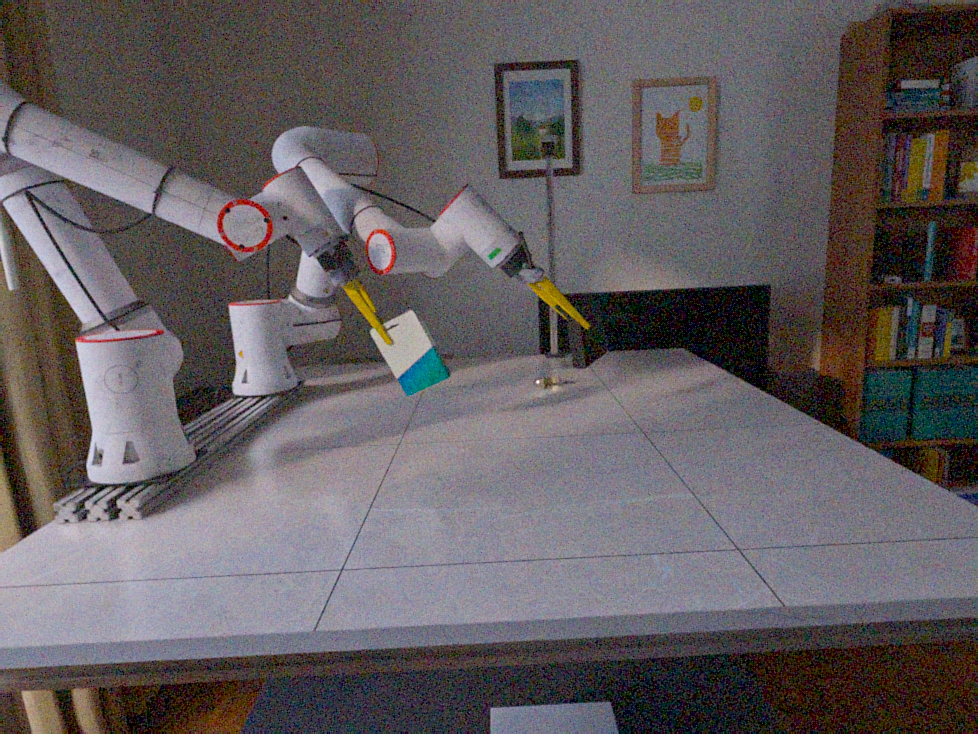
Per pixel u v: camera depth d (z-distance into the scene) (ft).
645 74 7.843
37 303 4.544
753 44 7.775
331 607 2.092
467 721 4.449
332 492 3.092
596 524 2.615
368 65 7.808
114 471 3.005
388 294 8.411
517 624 1.977
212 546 2.573
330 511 2.867
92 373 2.965
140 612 2.114
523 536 2.537
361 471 3.368
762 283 8.400
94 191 6.326
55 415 4.686
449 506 2.863
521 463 3.379
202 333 8.449
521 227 8.232
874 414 7.861
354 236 3.755
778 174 8.104
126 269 6.806
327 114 7.928
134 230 6.986
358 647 1.981
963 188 7.524
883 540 2.373
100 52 6.521
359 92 7.874
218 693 5.939
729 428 3.824
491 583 2.196
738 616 1.988
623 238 8.268
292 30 7.720
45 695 4.791
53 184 3.193
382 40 7.748
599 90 7.880
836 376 8.169
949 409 7.863
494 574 2.255
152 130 7.441
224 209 3.050
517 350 8.580
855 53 7.420
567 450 3.556
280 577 2.302
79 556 2.538
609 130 7.982
